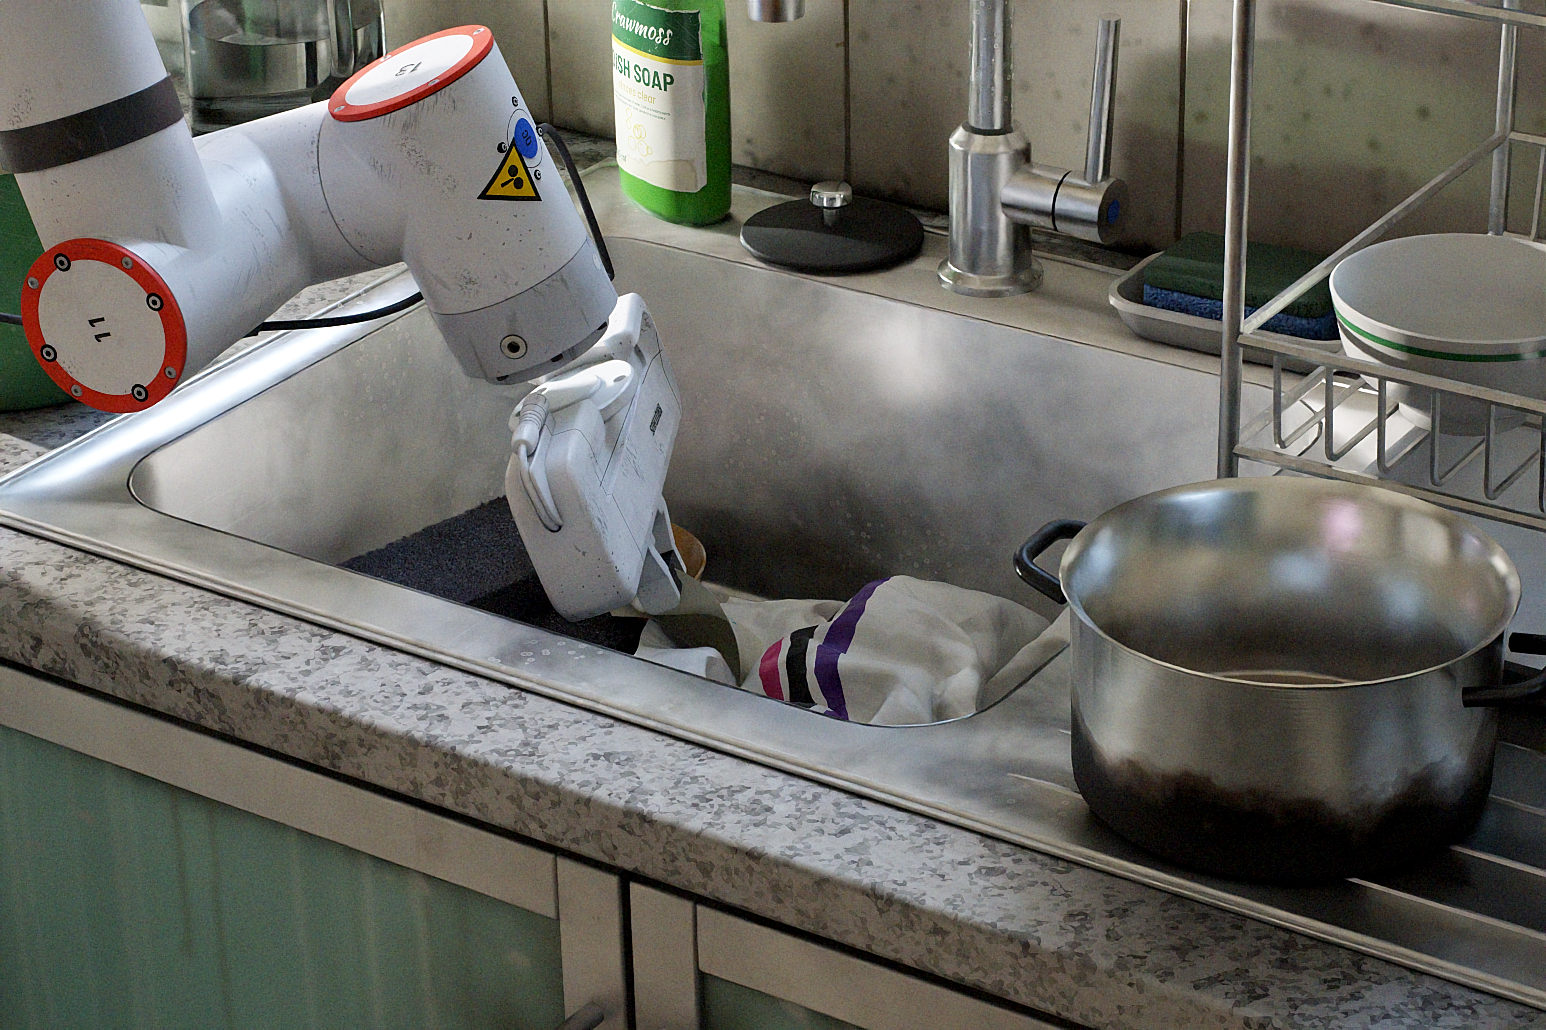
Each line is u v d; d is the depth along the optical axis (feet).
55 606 5.229
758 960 4.745
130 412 5.216
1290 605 4.877
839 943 4.678
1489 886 4.471
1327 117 5.988
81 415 5.808
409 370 6.141
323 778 5.083
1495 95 5.805
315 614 5.169
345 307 6.147
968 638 5.661
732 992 4.816
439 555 5.889
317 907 5.219
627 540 5.424
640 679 4.980
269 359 5.962
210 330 5.198
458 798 4.866
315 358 5.962
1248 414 5.812
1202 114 6.117
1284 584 4.865
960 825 4.636
